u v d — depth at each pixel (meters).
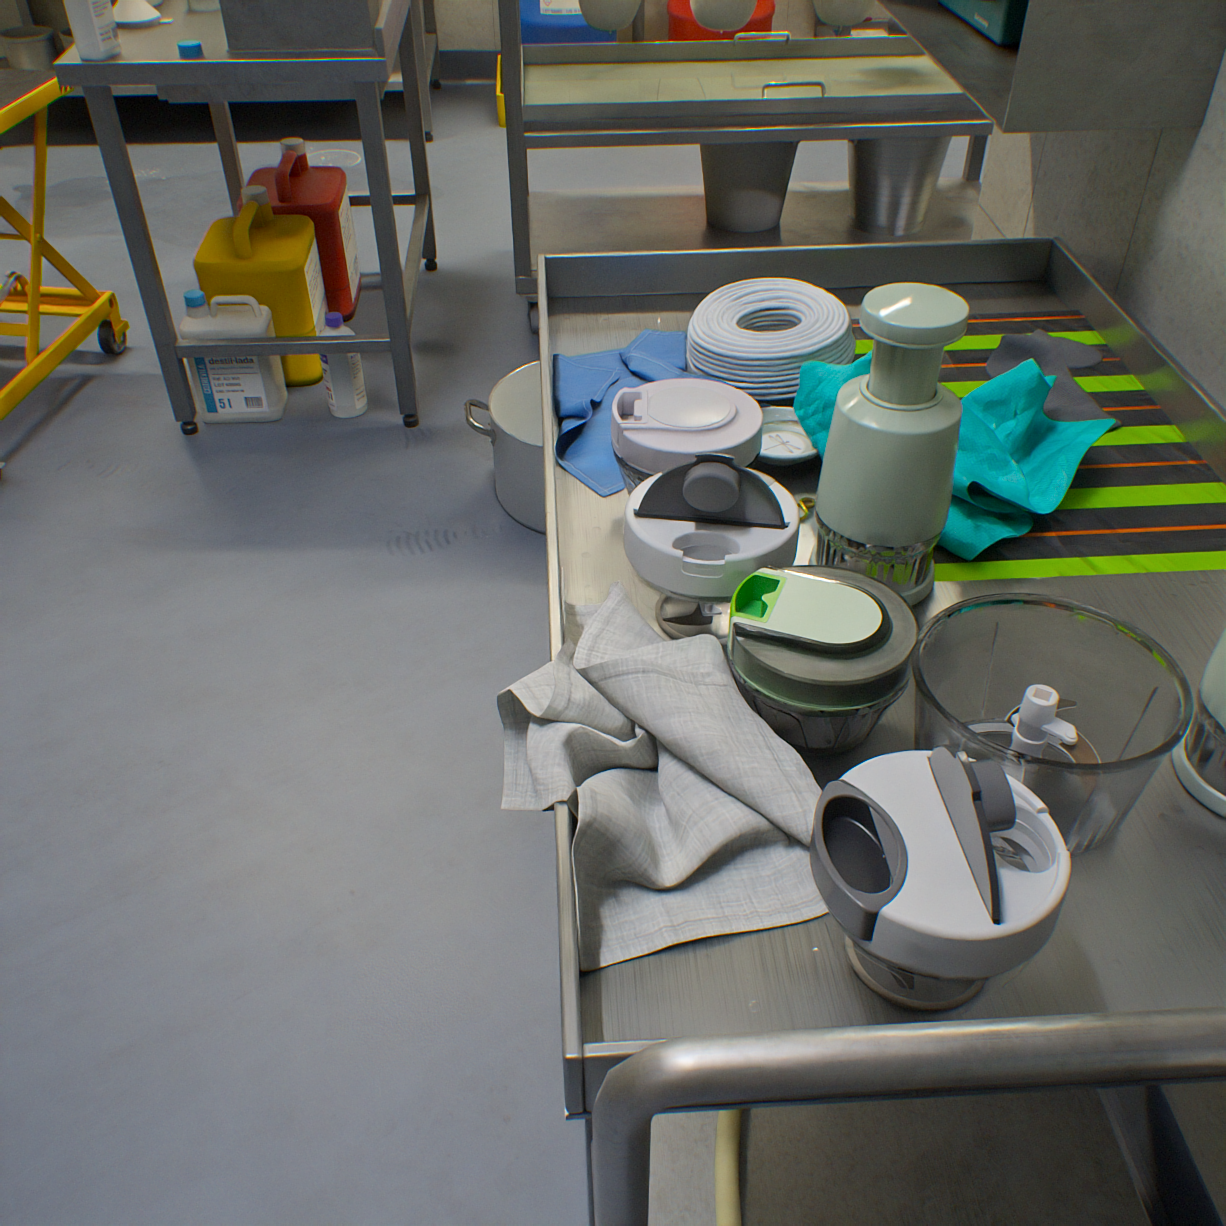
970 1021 0.480
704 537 0.852
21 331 2.628
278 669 2.073
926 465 0.847
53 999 1.575
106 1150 1.418
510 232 3.587
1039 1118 1.286
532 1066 1.496
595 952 0.678
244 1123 1.442
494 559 2.318
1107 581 0.957
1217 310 1.163
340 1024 1.543
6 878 1.728
